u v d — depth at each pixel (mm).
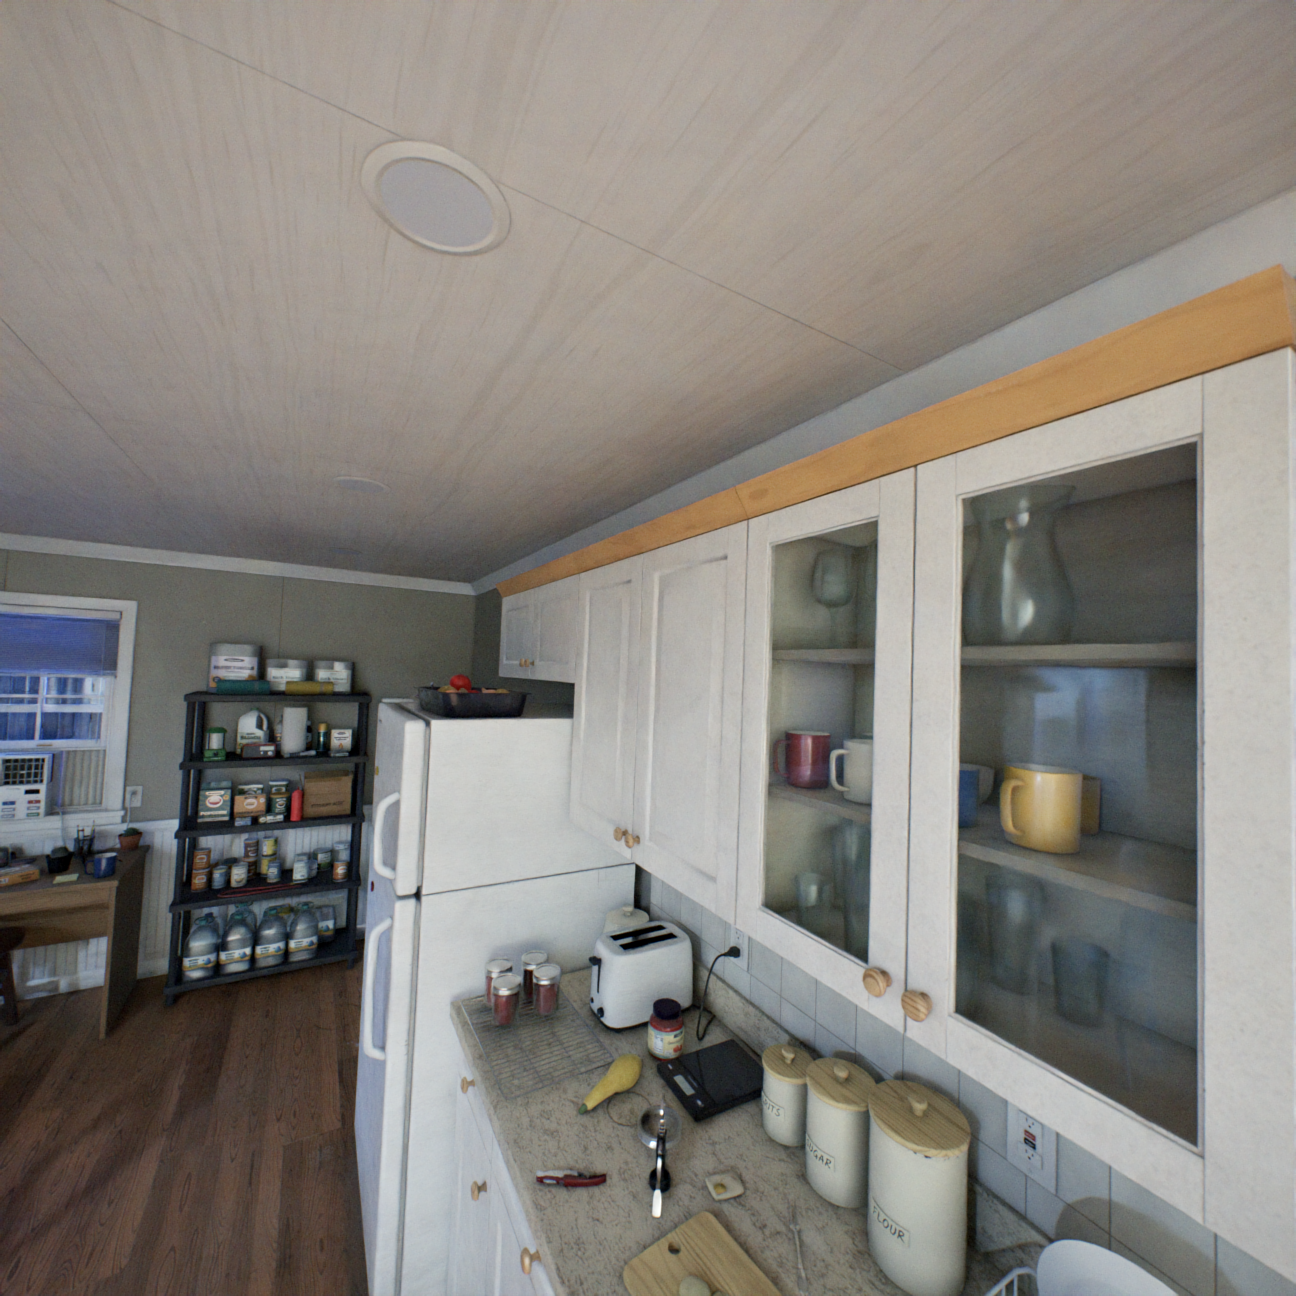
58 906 2641
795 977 1318
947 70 544
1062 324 875
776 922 962
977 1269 903
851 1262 906
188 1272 1699
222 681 3142
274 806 3348
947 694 724
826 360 1050
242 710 3482
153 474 1877
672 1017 1365
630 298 896
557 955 1758
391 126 623
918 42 521
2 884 2591
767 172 662
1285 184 652
